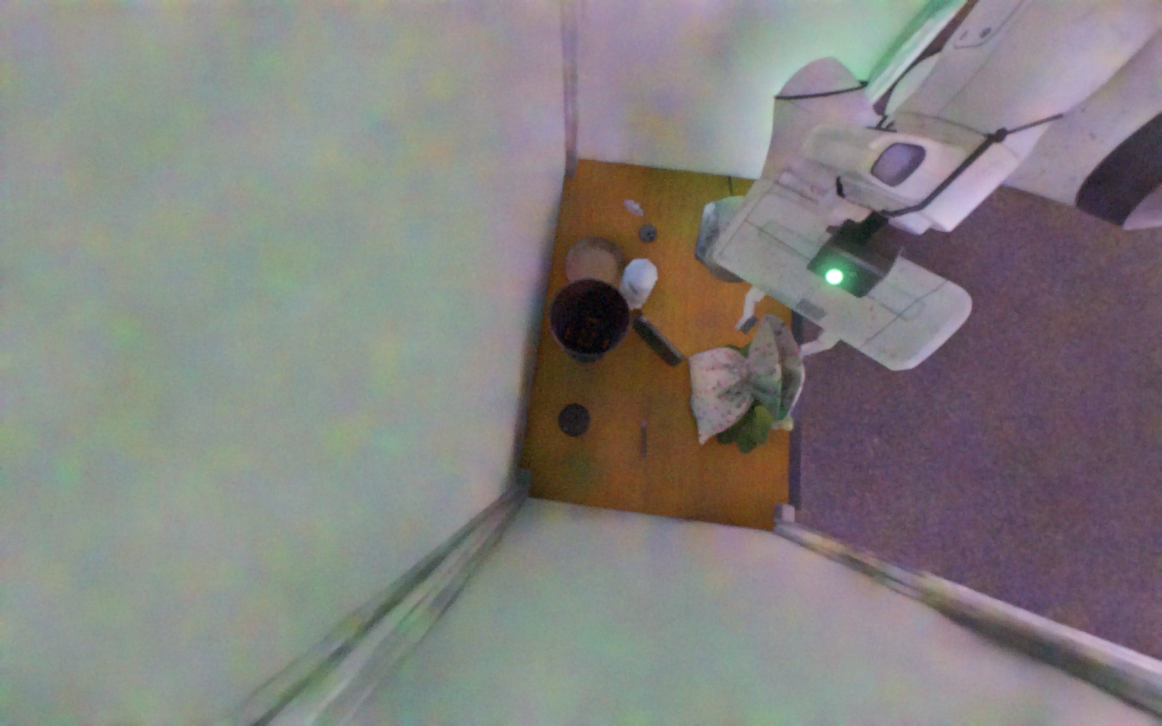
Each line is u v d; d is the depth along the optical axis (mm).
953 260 1661
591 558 423
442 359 273
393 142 177
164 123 86
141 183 83
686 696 206
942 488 1471
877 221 217
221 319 105
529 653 227
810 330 1596
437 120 218
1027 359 1573
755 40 599
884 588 457
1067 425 1520
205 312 101
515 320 526
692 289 839
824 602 381
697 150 833
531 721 174
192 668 110
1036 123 195
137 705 96
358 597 199
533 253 603
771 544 619
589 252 852
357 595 197
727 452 770
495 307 406
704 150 830
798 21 566
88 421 79
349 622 186
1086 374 1561
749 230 321
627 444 772
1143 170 213
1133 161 215
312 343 142
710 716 193
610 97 732
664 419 783
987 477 1479
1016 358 1574
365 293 171
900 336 285
